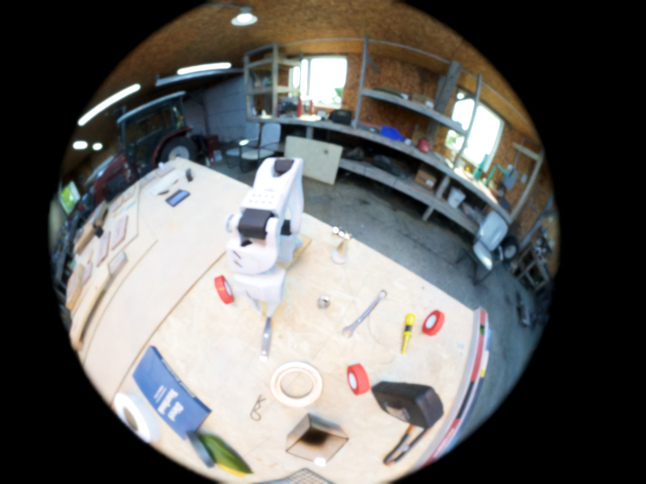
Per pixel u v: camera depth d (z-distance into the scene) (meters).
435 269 1.506
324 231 0.497
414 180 1.963
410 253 1.661
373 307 0.336
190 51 0.612
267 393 0.206
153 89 1.199
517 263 1.270
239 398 0.188
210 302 0.326
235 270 0.192
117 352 0.130
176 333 0.255
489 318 0.920
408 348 0.263
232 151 2.520
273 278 0.199
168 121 4.694
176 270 0.357
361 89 1.331
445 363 0.210
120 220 0.419
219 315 0.309
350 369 0.221
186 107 4.158
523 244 1.070
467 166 1.646
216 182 0.671
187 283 0.337
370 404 0.184
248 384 0.214
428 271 1.490
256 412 0.169
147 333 0.219
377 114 2.141
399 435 0.102
